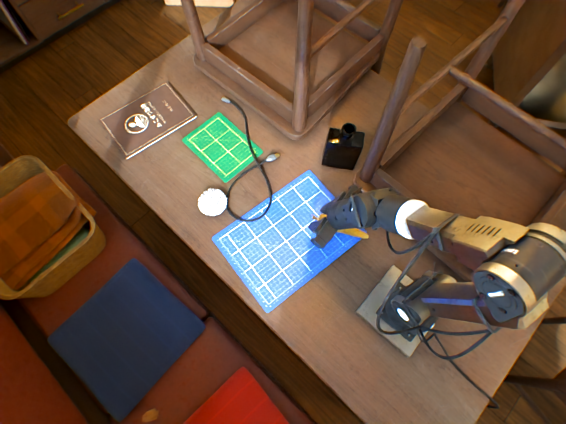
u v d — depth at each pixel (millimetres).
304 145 952
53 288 1037
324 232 712
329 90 918
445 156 885
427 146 896
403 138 845
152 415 903
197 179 912
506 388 1363
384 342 764
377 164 781
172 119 974
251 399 924
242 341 1424
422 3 2167
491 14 2133
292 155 940
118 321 996
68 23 1962
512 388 1363
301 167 926
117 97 1011
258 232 855
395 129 973
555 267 367
